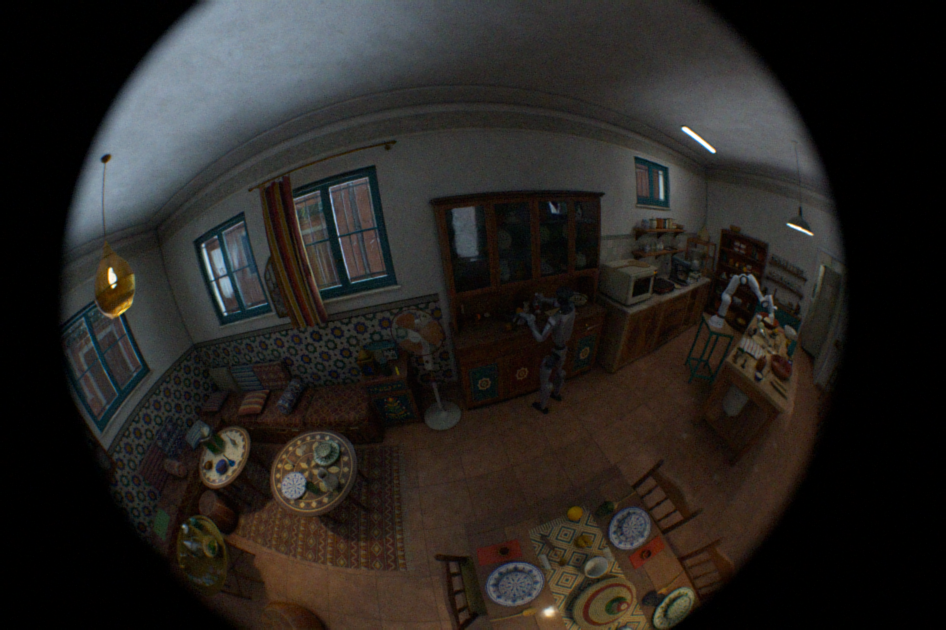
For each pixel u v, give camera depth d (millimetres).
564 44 596
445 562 485
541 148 1751
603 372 2341
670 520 581
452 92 1289
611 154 1839
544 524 644
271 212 1424
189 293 1531
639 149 1832
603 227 2174
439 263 2038
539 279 1924
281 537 804
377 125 1463
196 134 501
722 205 1955
